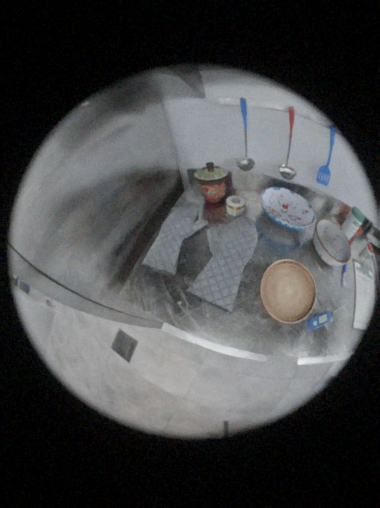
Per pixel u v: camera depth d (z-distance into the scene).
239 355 0.303
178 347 0.998
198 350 0.961
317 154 0.310
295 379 0.562
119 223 0.422
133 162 0.387
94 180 0.280
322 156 0.300
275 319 0.293
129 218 0.461
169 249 0.466
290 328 0.273
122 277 0.486
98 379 0.760
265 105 0.250
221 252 0.425
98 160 0.262
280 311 0.303
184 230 0.500
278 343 0.260
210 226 0.523
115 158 0.313
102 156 0.268
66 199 0.217
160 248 0.472
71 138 0.144
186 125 0.466
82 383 0.658
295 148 0.359
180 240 0.488
